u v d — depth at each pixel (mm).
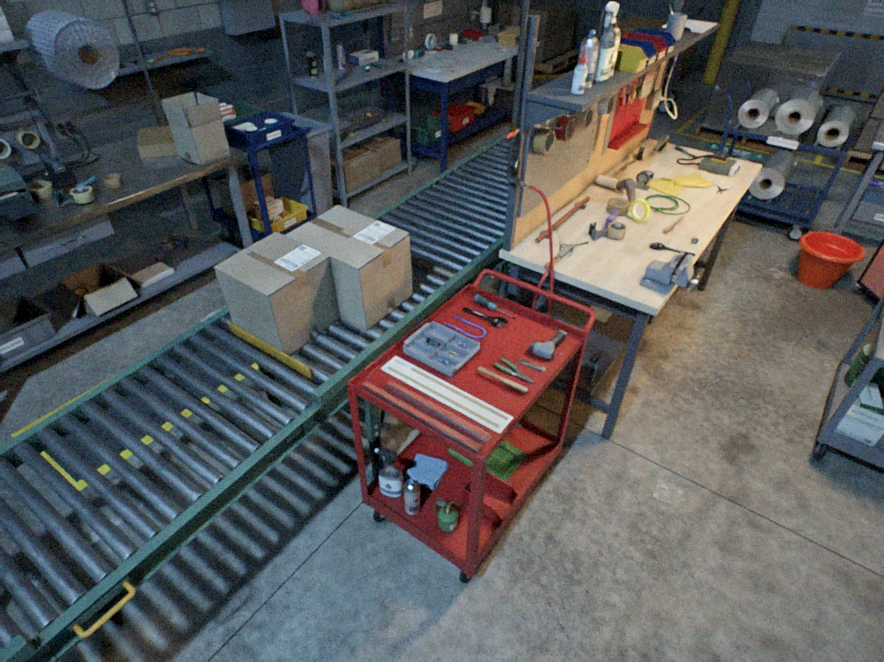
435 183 3331
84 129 4839
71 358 3283
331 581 2281
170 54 4992
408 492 2199
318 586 2265
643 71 2399
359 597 2233
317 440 2840
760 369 3304
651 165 3349
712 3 7741
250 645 2092
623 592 2267
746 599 2255
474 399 1919
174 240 3944
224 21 5433
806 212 4283
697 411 3037
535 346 2085
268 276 2081
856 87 7152
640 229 2744
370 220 2382
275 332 2123
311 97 6679
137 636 2112
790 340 3515
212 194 4946
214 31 5427
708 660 2079
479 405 1897
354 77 4381
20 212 2666
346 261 2151
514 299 2749
